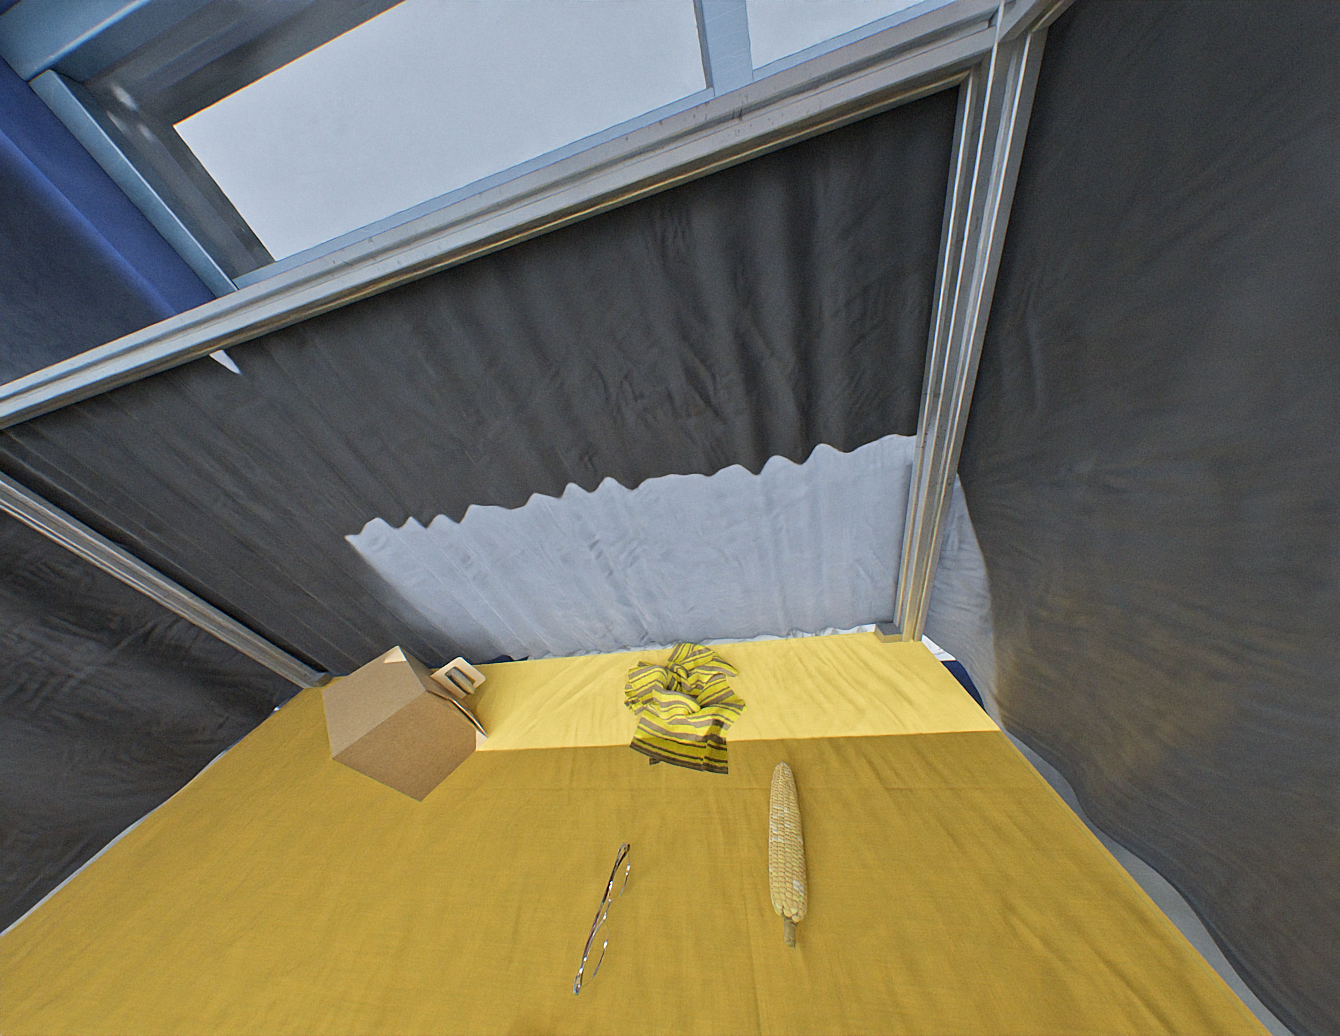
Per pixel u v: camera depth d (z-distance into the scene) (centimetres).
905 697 59.8
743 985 36.0
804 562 65.4
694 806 51.9
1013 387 38.4
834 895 40.4
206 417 57.7
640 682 73.8
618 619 80.8
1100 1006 30.6
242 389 53.8
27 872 60.9
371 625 89.9
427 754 62.1
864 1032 32.0
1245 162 19.7
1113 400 28.7
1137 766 34.3
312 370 50.7
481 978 40.6
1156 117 23.0
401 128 48.1
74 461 64.5
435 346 47.7
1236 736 26.5
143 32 43.9
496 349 47.9
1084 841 39.8
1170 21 21.6
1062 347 32.6
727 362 45.9
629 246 39.7
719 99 29.2
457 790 62.6
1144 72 23.2
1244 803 27.9
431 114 47.2
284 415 55.9
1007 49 26.7
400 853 55.1
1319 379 19.6
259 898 53.7
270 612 88.0
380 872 53.2
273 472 62.5
